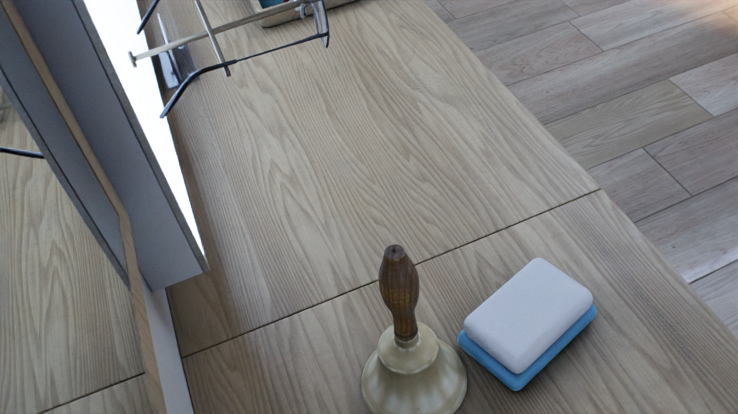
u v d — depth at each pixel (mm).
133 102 456
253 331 571
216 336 572
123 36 551
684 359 500
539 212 621
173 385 492
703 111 1781
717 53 1947
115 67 425
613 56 1995
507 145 688
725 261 1443
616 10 2162
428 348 473
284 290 597
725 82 1853
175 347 558
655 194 1603
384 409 495
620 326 528
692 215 1544
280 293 595
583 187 635
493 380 512
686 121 1763
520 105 728
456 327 548
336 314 572
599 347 518
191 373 549
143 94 547
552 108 1865
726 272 1423
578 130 1791
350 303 578
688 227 1522
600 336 525
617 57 1989
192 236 525
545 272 529
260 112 778
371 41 850
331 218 649
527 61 2027
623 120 1796
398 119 738
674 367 497
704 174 1626
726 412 467
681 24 2070
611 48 2023
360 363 537
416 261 600
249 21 557
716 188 1590
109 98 421
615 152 1717
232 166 720
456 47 818
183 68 921
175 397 482
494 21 2199
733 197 1564
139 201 483
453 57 804
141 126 448
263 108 783
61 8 372
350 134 731
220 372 547
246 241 643
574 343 524
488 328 501
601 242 588
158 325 524
